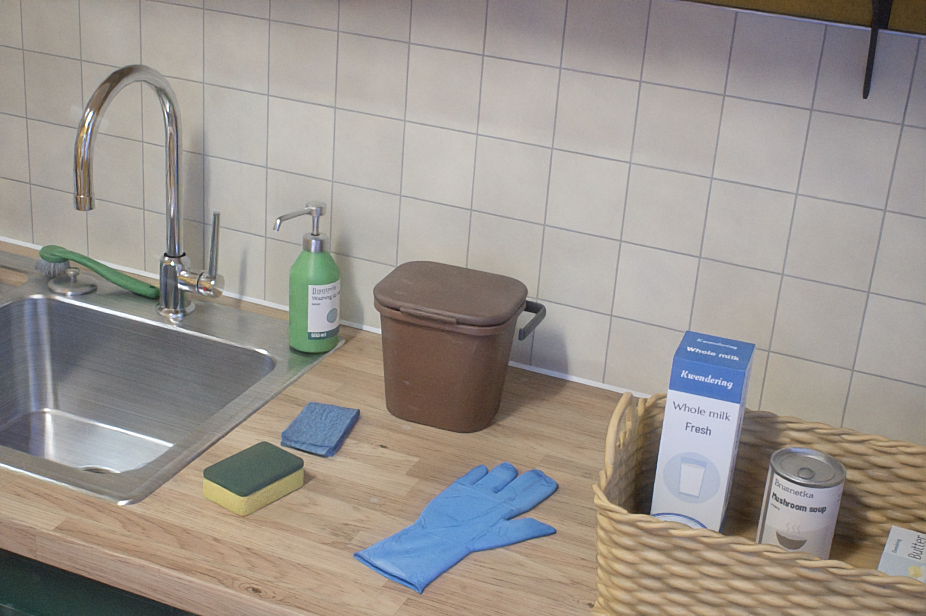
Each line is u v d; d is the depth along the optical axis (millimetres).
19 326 1919
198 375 1860
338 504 1477
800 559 1213
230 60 1838
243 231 1923
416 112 1755
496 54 1685
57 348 1942
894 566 1357
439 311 1570
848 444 1440
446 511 1464
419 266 1687
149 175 1954
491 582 1364
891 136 1533
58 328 1932
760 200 1617
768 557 1221
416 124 1761
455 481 1524
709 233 1655
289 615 1300
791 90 1560
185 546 1384
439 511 1463
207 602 1337
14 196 2066
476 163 1746
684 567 1262
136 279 1951
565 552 1423
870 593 1207
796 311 1645
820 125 1560
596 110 1659
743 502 1495
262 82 1830
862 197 1569
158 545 1382
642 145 1651
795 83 1555
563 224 1727
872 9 1436
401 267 1680
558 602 1341
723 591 1255
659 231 1679
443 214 1789
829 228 1596
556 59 1657
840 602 1217
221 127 1879
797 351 1661
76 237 2045
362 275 1870
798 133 1573
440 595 1338
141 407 1913
